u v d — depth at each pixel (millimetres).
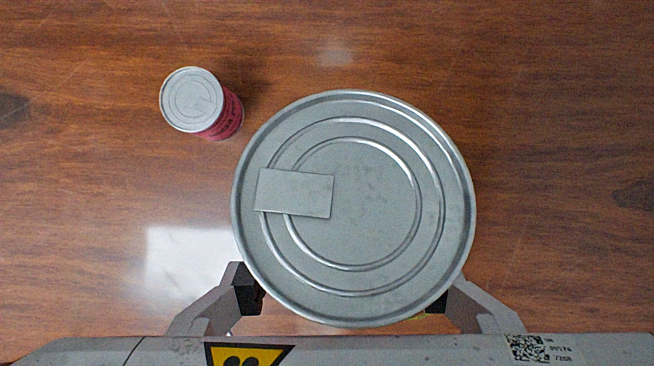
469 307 128
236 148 496
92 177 508
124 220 507
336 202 111
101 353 106
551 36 471
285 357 100
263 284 100
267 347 104
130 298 508
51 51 509
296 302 102
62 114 510
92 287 511
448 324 484
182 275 503
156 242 505
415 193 112
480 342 100
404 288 104
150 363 102
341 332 492
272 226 108
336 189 112
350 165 114
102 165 507
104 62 505
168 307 505
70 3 507
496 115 477
